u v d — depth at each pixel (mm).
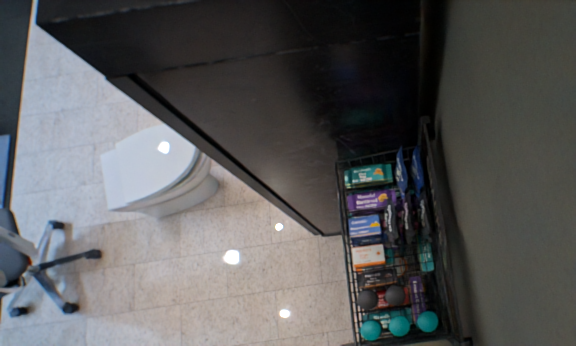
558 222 382
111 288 2458
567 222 361
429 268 1284
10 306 2351
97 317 2417
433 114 1238
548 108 365
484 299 835
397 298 1080
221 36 691
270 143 1121
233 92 858
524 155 451
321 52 773
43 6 612
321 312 2396
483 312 869
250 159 1205
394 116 1074
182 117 943
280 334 2370
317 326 2377
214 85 824
